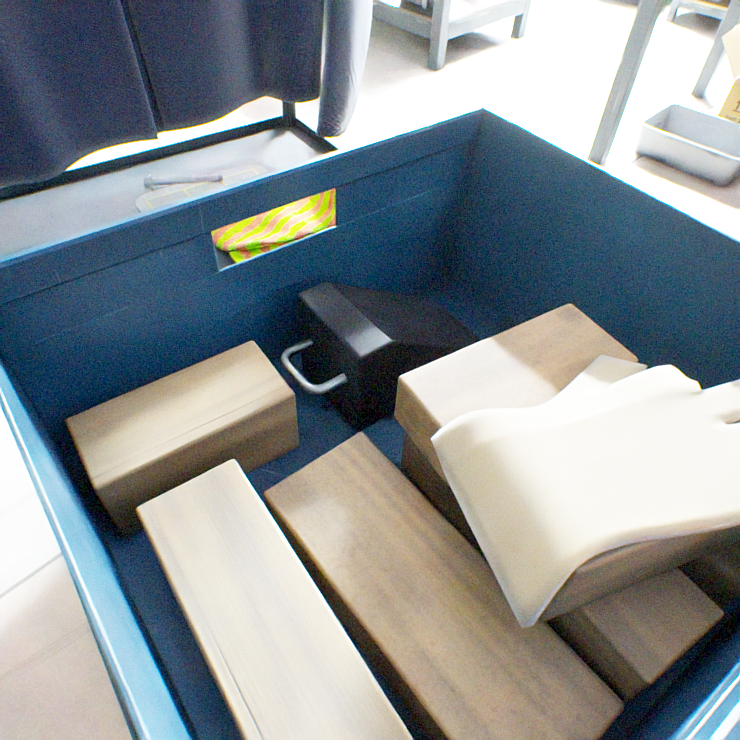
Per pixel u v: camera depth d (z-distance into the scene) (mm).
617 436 321
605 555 281
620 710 322
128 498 398
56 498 268
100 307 402
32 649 1023
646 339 477
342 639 317
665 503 293
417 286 621
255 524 361
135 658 248
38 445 311
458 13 2800
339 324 450
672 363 467
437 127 489
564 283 523
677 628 328
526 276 557
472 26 2879
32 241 669
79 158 711
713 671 299
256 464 463
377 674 370
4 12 586
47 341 394
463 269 630
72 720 952
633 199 433
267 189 423
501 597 361
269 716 291
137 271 403
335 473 417
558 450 311
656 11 1897
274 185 424
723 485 302
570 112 2607
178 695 354
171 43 686
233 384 437
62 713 959
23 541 1156
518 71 2911
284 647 313
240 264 455
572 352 410
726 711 202
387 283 586
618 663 324
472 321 598
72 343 407
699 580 379
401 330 471
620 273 470
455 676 329
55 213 709
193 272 432
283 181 427
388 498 405
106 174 774
